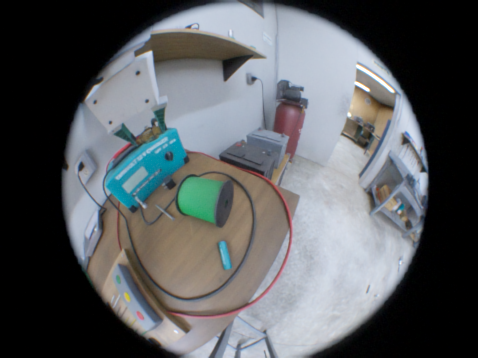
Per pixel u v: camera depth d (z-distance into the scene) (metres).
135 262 0.119
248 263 0.153
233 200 0.239
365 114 1.999
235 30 0.229
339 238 0.867
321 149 1.547
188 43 0.120
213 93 0.548
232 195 0.215
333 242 0.854
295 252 0.861
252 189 0.259
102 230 0.130
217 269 0.145
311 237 0.941
